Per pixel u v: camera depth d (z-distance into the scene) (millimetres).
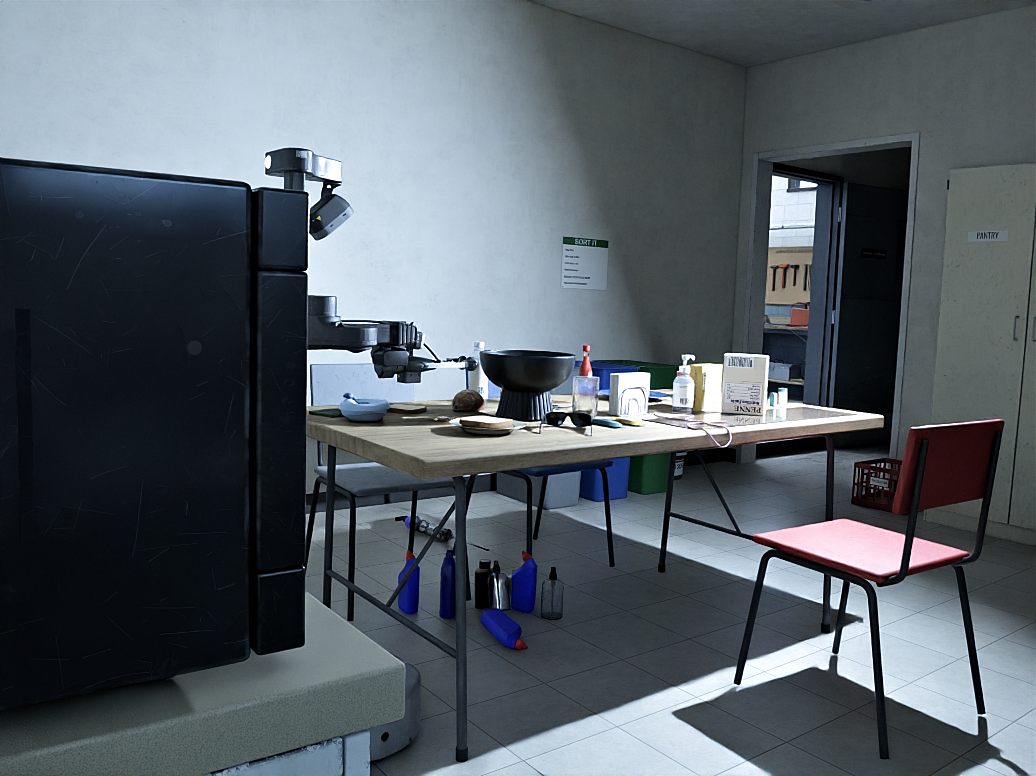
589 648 2716
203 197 424
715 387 2881
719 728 2217
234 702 442
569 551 3772
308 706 464
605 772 1989
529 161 4837
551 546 3839
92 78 3468
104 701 435
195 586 441
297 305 459
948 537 4199
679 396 2724
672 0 4615
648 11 4811
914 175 4909
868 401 6941
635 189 5343
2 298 375
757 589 2409
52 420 392
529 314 4946
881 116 5068
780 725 2240
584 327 5205
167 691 450
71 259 391
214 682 463
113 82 3518
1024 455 4084
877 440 7044
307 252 460
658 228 5496
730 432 2391
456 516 1986
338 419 2343
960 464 2146
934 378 4441
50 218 383
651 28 5112
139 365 413
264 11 3863
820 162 6457
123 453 413
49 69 3369
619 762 2035
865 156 6809
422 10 4340
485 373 2469
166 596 432
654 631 2876
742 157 5912
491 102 4646
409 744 2084
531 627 2876
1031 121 4382
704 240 5765
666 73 5405
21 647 393
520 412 2441
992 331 4192
